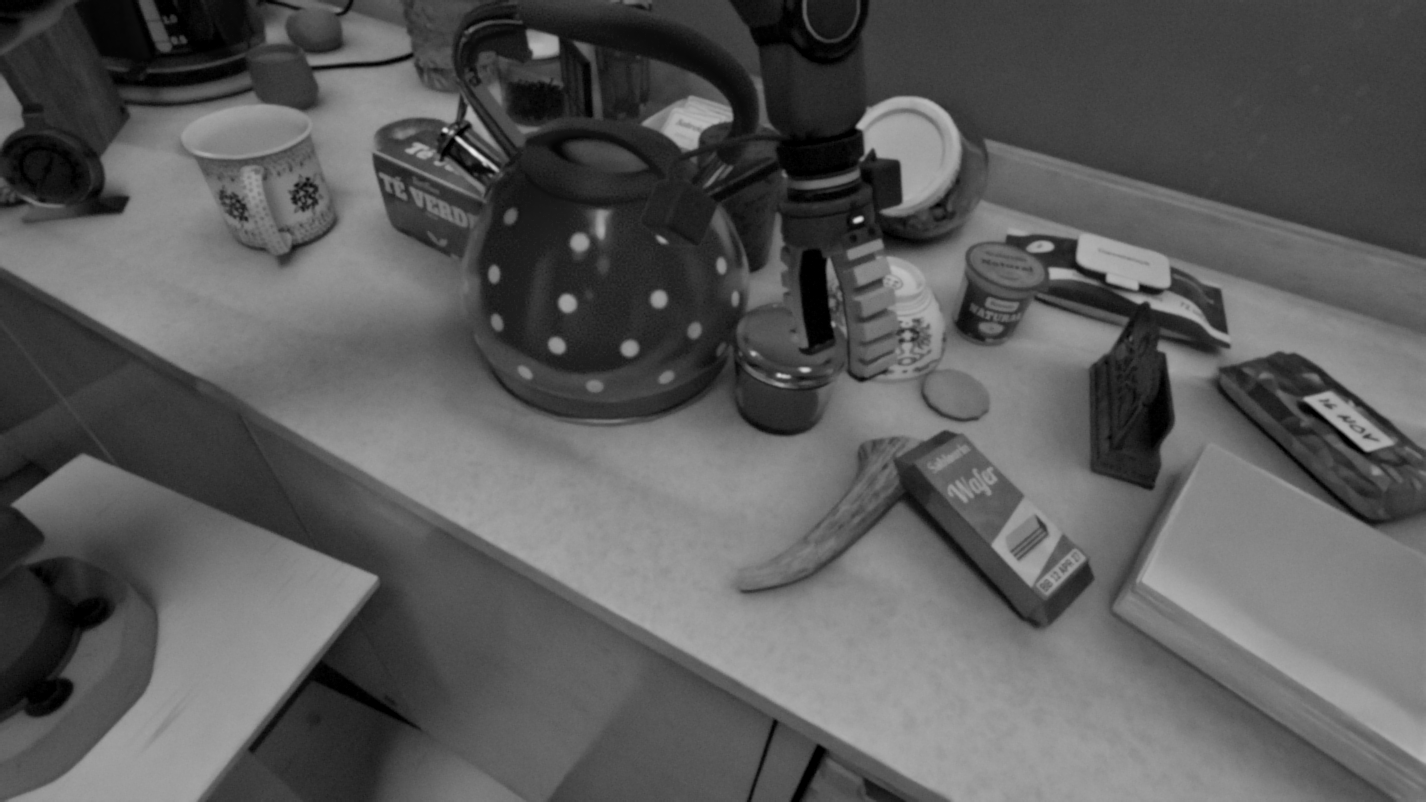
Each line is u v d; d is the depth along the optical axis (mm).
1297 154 640
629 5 771
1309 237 662
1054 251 664
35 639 464
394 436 486
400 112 844
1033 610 406
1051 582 409
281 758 1100
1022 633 414
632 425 510
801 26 317
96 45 773
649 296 450
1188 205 691
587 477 473
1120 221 728
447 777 1098
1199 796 357
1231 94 637
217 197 594
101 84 739
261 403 499
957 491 439
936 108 604
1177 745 374
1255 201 677
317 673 1209
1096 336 626
